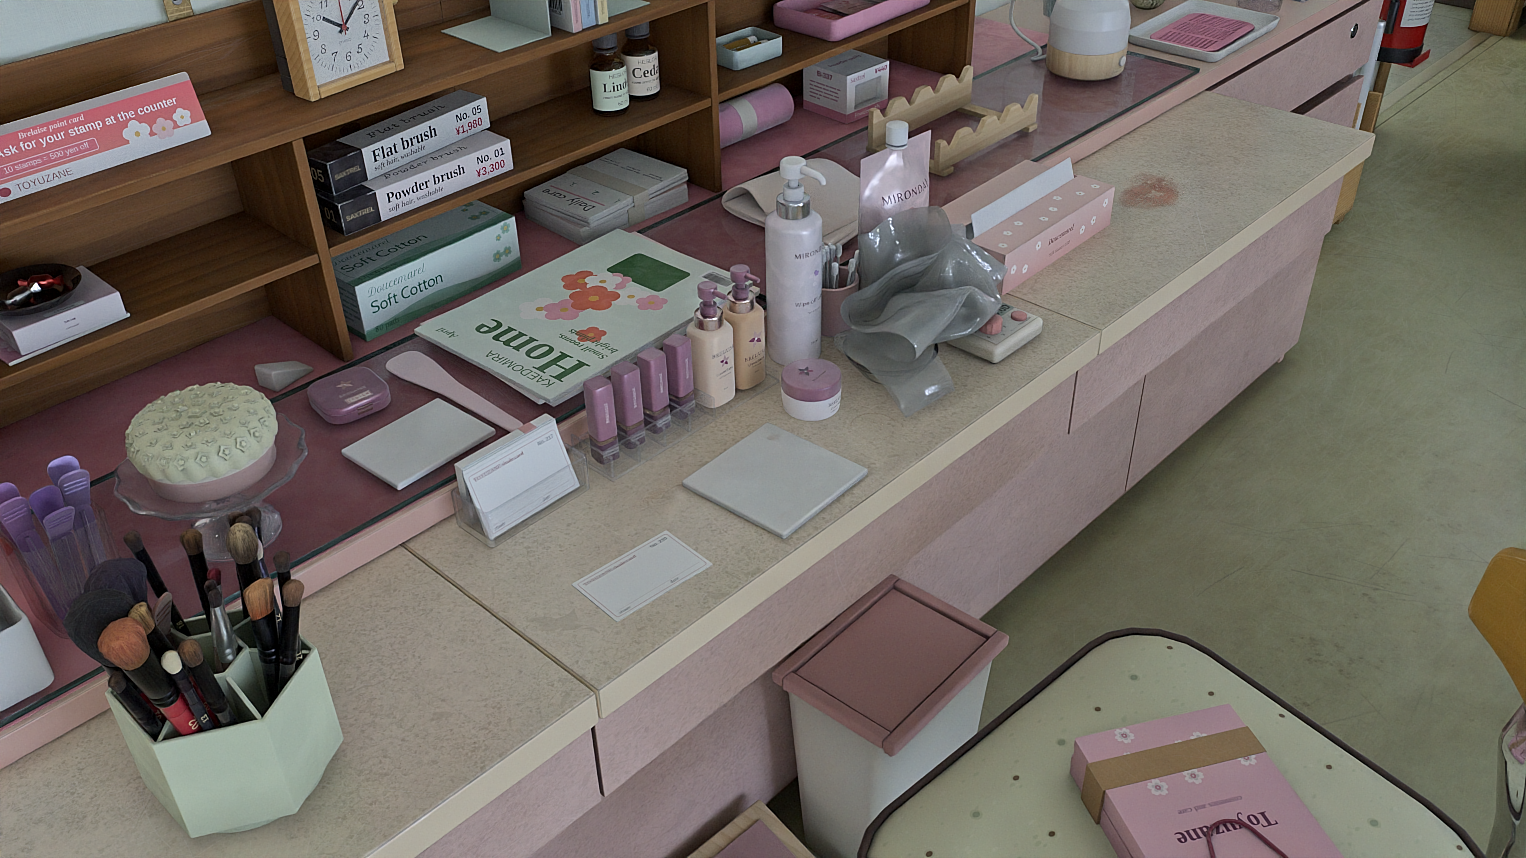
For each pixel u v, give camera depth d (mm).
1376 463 2277
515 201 1416
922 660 1501
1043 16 1930
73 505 867
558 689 884
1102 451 2011
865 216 1236
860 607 1569
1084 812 1135
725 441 1114
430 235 1256
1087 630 1957
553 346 1153
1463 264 2853
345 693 885
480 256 1273
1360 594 2008
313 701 795
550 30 1221
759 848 1530
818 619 1116
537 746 857
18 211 937
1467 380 2482
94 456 1071
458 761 835
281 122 1064
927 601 1576
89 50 1041
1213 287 1486
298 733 783
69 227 1083
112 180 977
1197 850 1048
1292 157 1564
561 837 1349
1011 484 1816
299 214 1109
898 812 1150
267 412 922
